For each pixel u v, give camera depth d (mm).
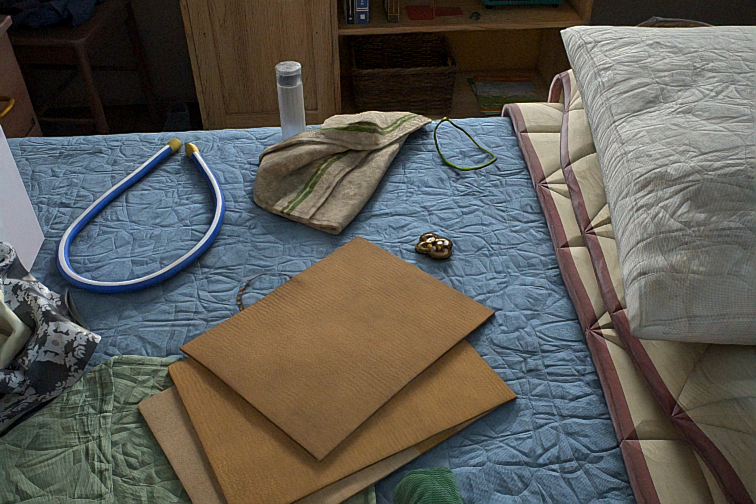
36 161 1062
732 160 681
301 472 621
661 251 637
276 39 2038
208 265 868
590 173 933
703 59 866
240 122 2188
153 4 2318
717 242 626
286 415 666
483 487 624
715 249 622
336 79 2130
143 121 2434
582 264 840
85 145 1096
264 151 1033
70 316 777
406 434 656
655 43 927
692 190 669
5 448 643
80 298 821
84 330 723
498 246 896
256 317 782
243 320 778
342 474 620
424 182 1013
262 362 718
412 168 1045
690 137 728
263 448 642
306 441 642
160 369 725
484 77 2477
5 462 634
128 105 2528
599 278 792
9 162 822
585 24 2085
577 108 1037
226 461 631
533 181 997
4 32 1524
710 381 636
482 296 821
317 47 2056
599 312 775
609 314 746
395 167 1048
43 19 1864
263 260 876
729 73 834
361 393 686
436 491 559
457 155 1070
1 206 794
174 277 849
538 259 874
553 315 798
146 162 1030
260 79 2112
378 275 840
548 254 882
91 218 936
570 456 648
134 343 766
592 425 677
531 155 1037
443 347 742
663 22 2205
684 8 2490
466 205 966
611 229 844
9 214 813
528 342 761
